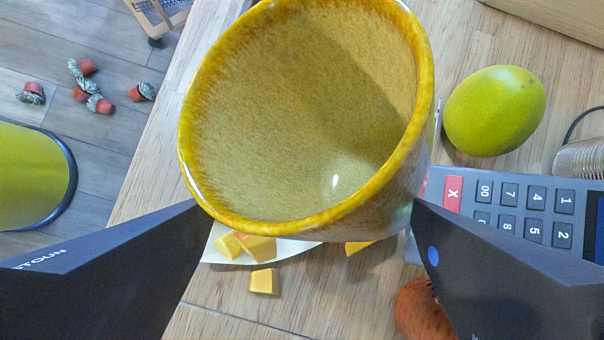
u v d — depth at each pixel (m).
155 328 0.074
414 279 0.314
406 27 0.077
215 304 0.297
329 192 0.180
